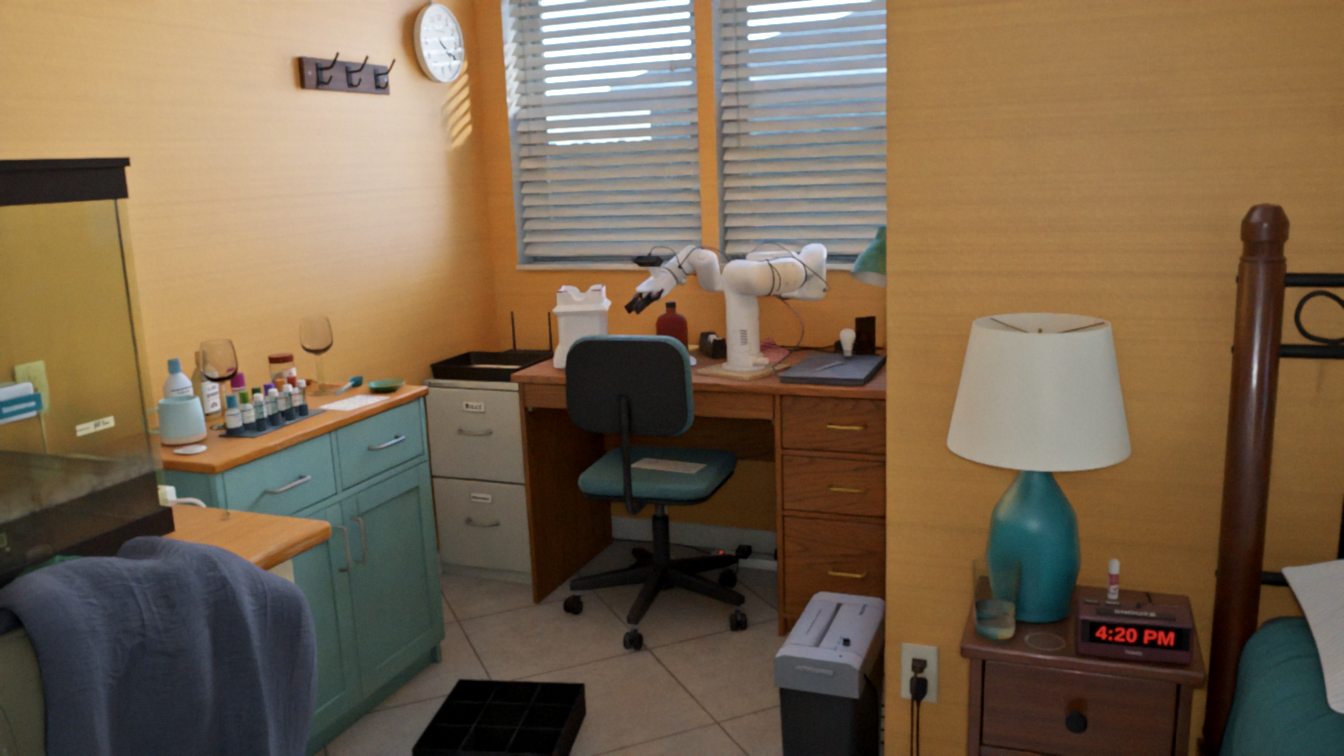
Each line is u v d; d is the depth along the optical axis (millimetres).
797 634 2171
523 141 3729
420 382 3448
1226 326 1640
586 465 3589
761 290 2903
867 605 2297
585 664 2885
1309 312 1592
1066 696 1544
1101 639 1505
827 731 2090
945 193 1758
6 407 1469
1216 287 1634
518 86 3714
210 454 2160
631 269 3615
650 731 2528
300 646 1405
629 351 2822
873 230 3352
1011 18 1665
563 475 3431
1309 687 1288
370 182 3165
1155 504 1734
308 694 1429
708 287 3352
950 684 1931
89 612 1067
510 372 3314
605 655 2934
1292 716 1259
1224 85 1573
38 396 1516
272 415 2368
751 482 3634
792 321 3463
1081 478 1770
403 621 2737
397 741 2522
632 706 2649
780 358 3206
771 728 2519
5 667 991
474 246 3723
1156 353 1686
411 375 3400
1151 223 1650
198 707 1170
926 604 1917
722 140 3497
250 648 1254
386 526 2655
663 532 3163
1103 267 1690
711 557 3316
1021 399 1519
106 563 1133
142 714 1122
